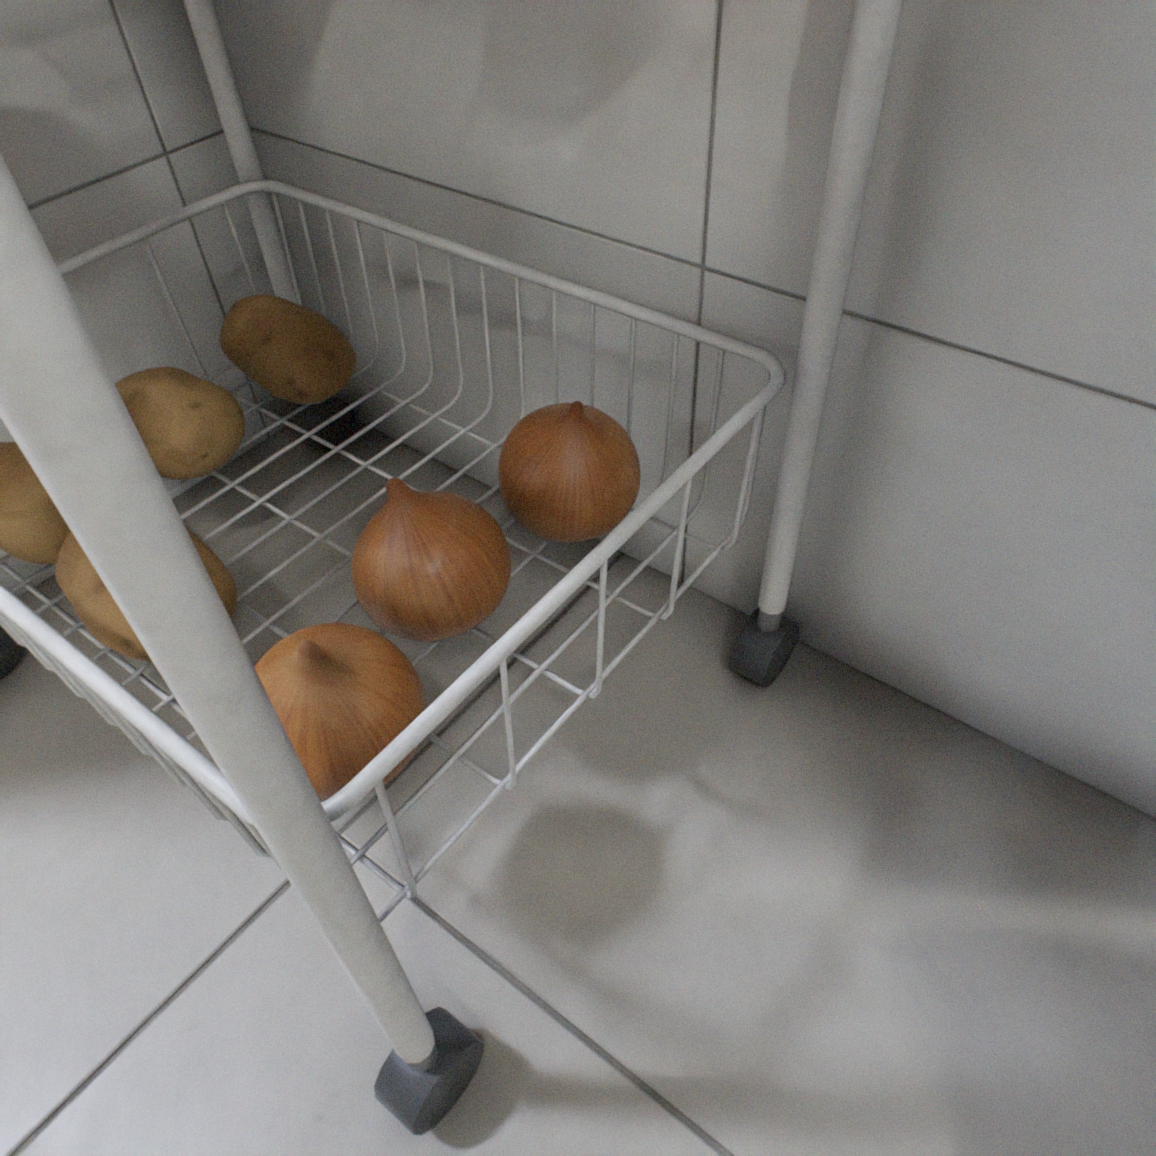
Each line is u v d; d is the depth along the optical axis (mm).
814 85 355
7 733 541
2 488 438
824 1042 405
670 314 472
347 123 537
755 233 411
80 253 502
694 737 520
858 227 346
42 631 304
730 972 428
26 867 480
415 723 271
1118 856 460
